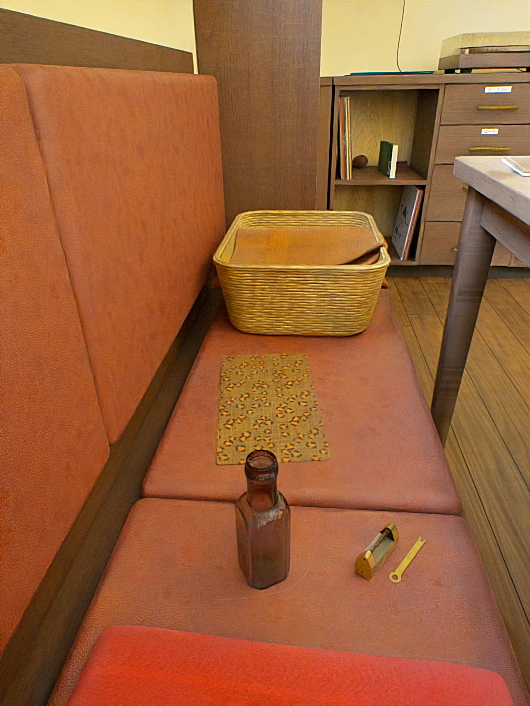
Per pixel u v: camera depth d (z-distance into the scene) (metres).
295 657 0.348
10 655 0.413
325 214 1.069
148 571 0.443
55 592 0.485
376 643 0.383
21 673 0.424
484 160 0.828
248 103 1.116
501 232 0.758
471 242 0.876
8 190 0.312
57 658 0.435
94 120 0.432
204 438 0.608
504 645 0.382
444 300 2.034
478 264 0.896
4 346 0.313
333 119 1.932
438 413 1.078
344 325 0.817
